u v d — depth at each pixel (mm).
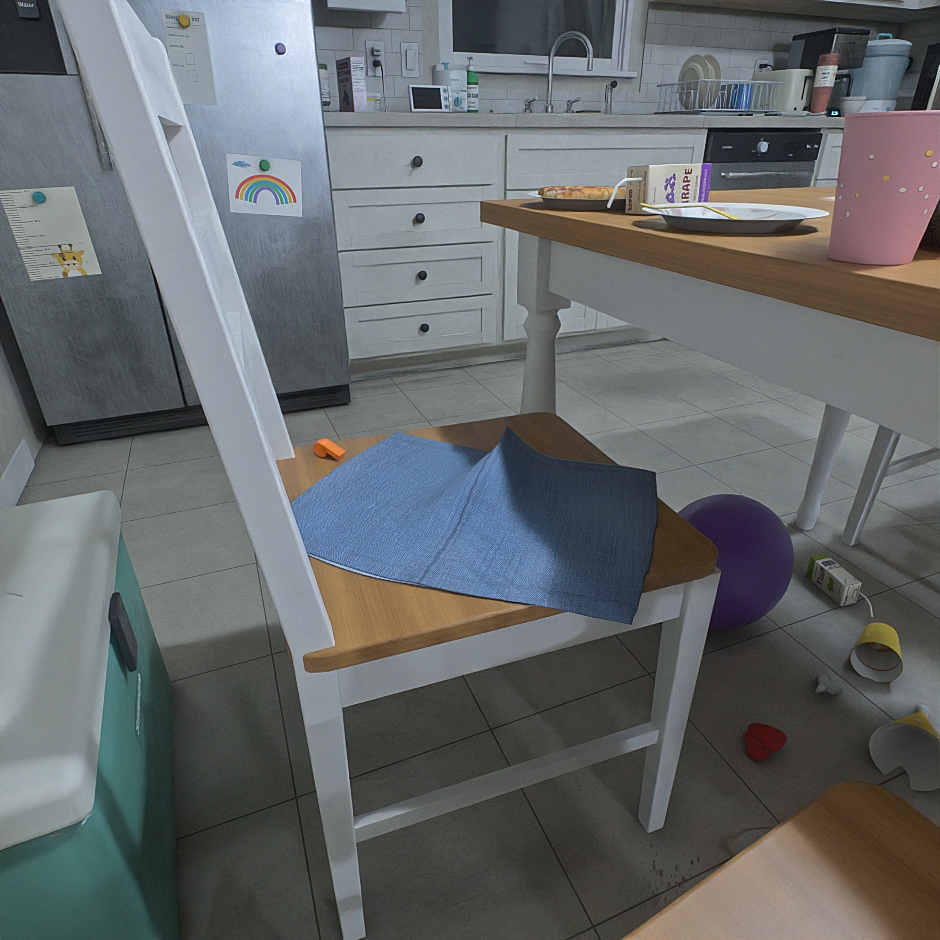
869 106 2901
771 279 478
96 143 1587
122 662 745
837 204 446
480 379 2450
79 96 1535
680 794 889
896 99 3085
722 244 530
